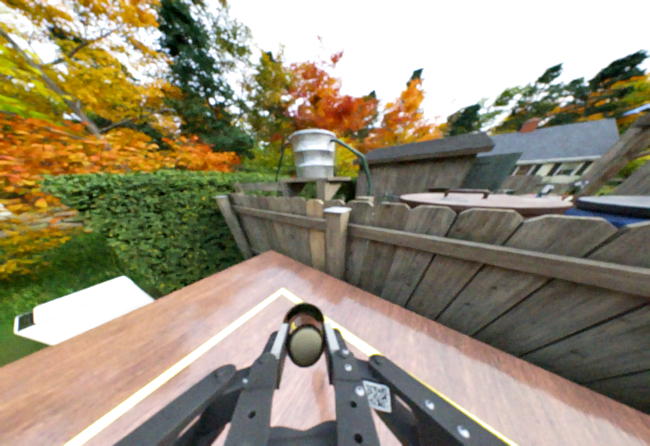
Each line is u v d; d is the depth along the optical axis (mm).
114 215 1048
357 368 66
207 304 606
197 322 527
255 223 1426
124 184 1036
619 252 333
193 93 6878
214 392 55
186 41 6412
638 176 1308
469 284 554
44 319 820
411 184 2885
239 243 1678
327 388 349
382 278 801
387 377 62
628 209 423
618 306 372
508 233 424
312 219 845
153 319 545
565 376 518
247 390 52
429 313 732
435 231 533
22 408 331
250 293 661
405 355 410
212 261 1632
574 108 19930
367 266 823
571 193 2600
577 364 481
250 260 949
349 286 686
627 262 333
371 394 63
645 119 1363
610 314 386
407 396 53
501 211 410
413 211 543
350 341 450
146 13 7145
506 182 5876
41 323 812
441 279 609
